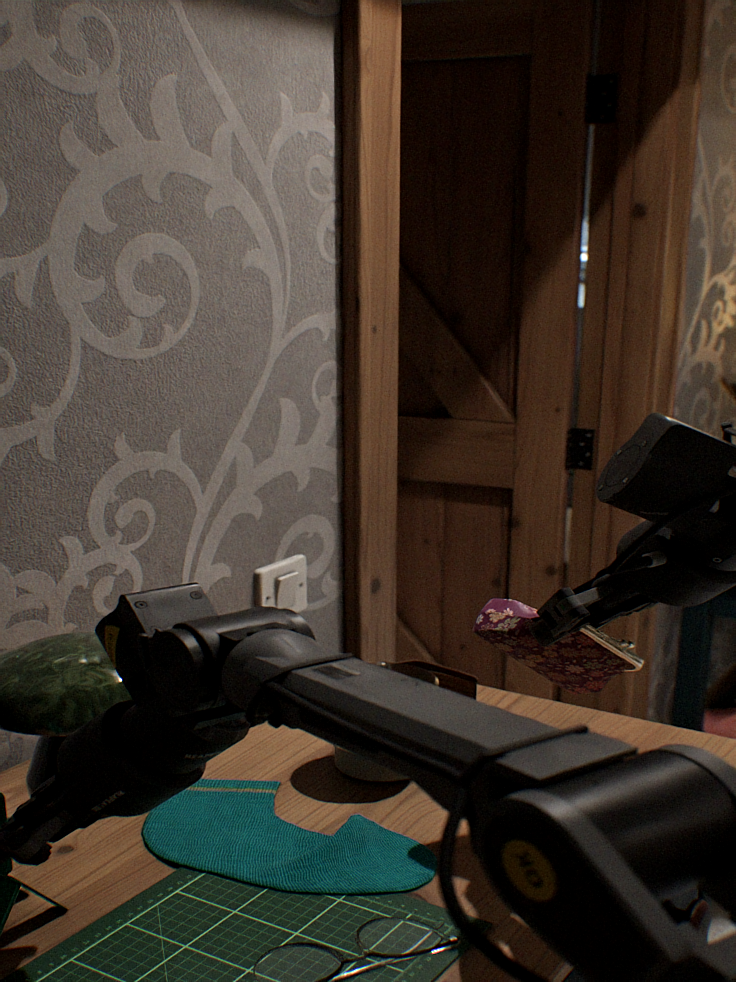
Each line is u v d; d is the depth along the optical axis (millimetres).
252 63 1204
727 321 2595
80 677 920
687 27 2059
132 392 1149
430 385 2404
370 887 871
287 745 1121
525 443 2353
